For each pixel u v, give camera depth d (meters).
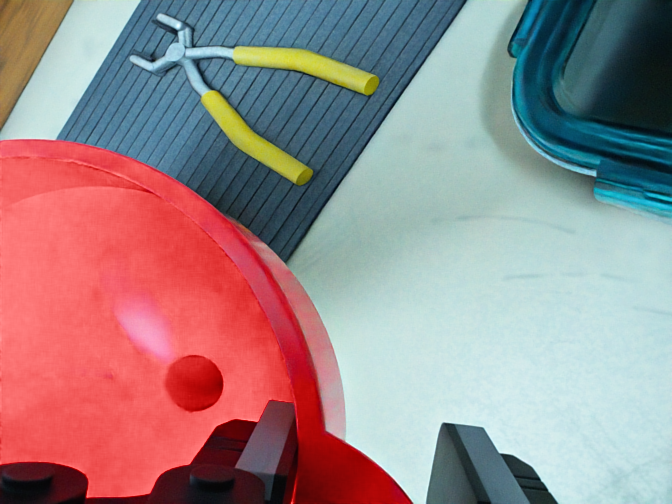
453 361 0.287
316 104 0.330
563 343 0.269
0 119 0.425
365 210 0.314
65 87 0.411
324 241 0.321
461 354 0.286
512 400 0.274
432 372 0.290
